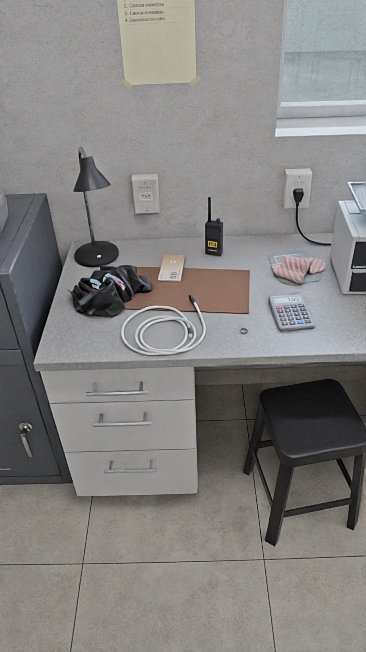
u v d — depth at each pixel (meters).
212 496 1.893
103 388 1.457
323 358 1.357
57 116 1.588
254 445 1.826
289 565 1.684
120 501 1.891
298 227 1.764
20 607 1.609
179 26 1.433
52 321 1.496
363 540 1.739
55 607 1.606
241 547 1.738
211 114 1.589
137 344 1.405
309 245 1.766
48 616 1.586
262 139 1.639
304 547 1.729
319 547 1.727
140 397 1.481
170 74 1.513
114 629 1.551
